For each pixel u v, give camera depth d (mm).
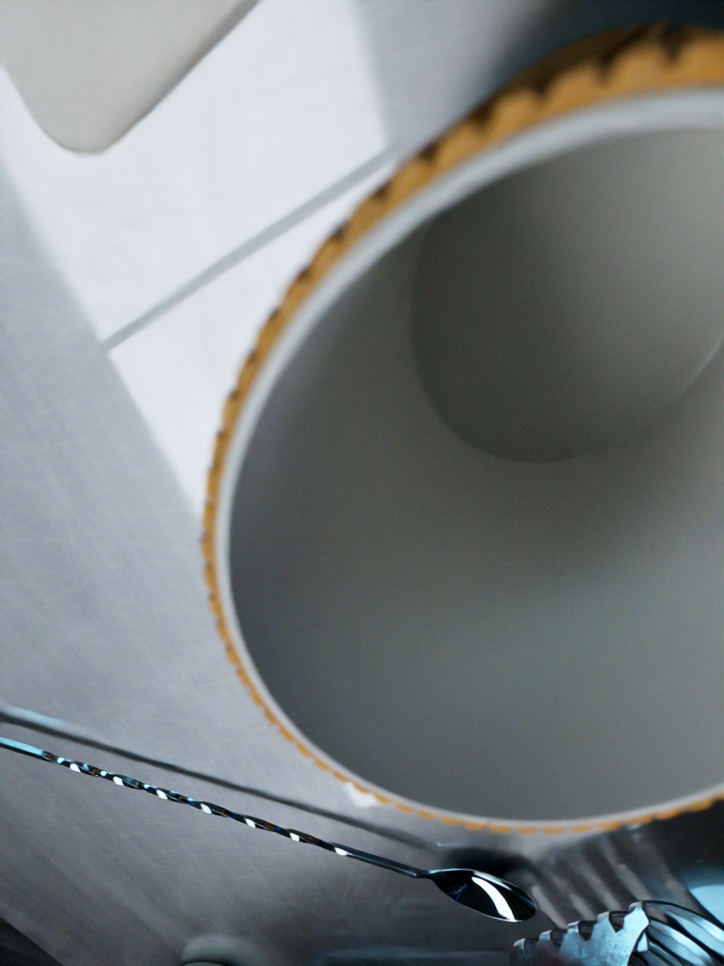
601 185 137
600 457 173
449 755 147
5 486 232
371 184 149
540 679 151
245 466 99
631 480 163
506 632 159
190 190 157
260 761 311
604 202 139
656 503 154
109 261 173
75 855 429
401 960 426
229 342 180
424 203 69
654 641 140
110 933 512
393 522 161
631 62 59
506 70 131
